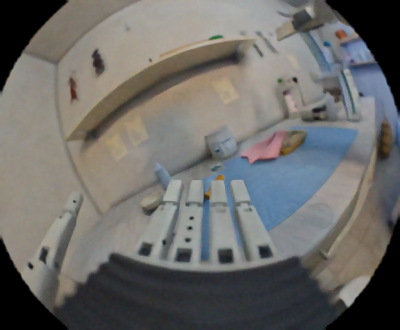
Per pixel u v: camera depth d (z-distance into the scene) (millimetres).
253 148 391
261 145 364
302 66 507
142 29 401
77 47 315
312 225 86
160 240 55
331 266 207
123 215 424
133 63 481
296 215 115
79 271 129
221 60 515
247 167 320
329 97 211
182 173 604
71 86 405
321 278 199
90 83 471
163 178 444
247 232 58
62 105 465
